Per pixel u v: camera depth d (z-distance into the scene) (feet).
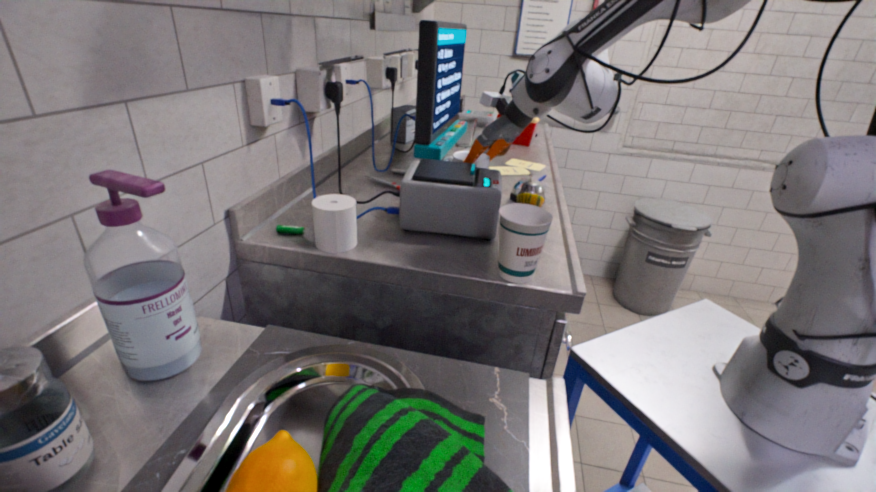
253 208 2.501
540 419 1.445
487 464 1.272
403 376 1.474
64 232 1.480
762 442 1.819
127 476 1.175
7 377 0.980
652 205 6.736
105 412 1.352
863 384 1.650
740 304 7.645
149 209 1.824
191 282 2.149
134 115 1.685
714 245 7.492
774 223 7.130
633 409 1.971
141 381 1.473
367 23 3.983
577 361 2.257
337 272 2.391
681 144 6.839
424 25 2.890
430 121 3.183
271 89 2.424
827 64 6.004
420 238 2.606
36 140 1.350
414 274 2.297
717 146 6.752
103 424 1.314
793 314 1.726
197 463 1.141
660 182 7.179
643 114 6.745
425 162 2.771
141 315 1.342
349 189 3.273
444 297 2.329
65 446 1.092
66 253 1.498
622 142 6.993
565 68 2.105
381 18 4.161
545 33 6.422
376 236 2.590
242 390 1.370
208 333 1.714
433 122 3.233
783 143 6.557
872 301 1.506
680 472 1.804
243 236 2.438
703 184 7.062
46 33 1.333
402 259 2.359
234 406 1.313
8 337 1.354
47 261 1.438
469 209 2.532
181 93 1.904
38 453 1.037
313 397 1.447
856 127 6.280
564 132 7.107
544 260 2.463
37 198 1.378
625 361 2.219
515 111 2.743
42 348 1.414
